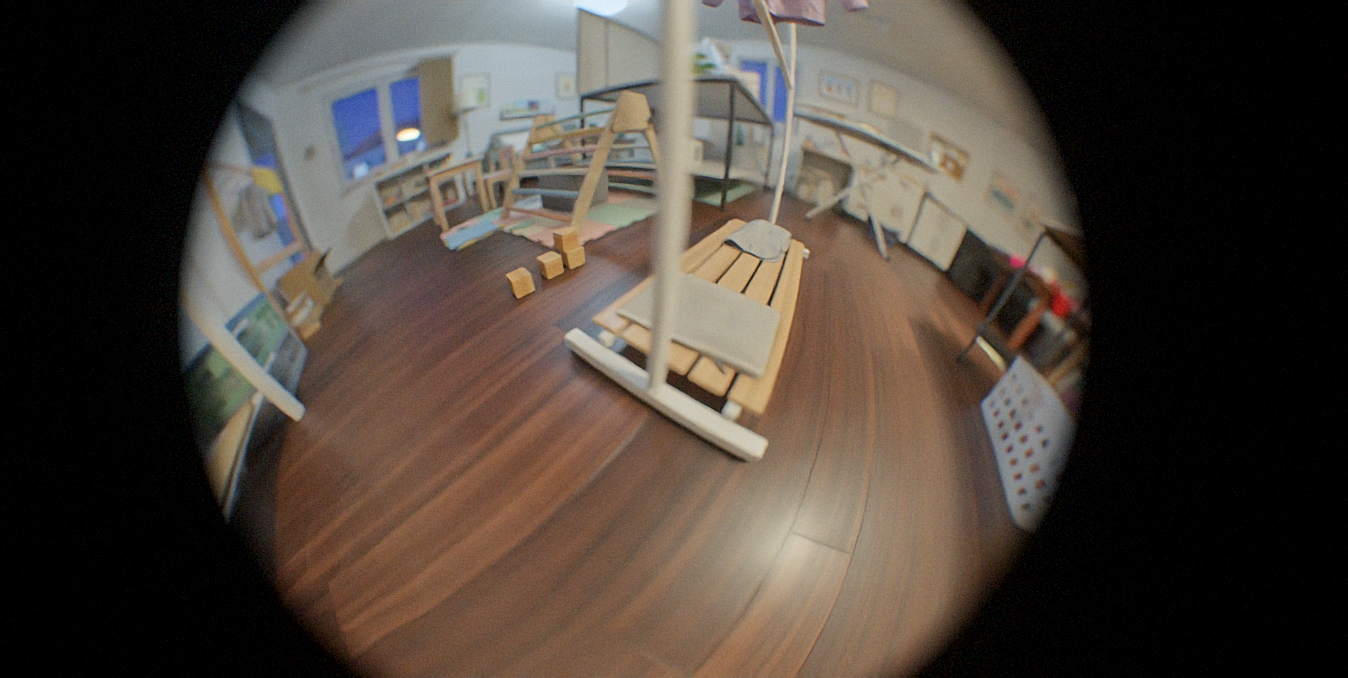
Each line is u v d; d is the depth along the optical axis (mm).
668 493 284
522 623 100
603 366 429
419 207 2023
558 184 1195
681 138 149
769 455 313
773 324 427
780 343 409
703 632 101
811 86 1508
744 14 228
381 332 519
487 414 371
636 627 116
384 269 956
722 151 3021
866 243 1320
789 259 697
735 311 457
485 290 686
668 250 216
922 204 1147
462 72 1375
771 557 177
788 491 256
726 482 289
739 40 1567
